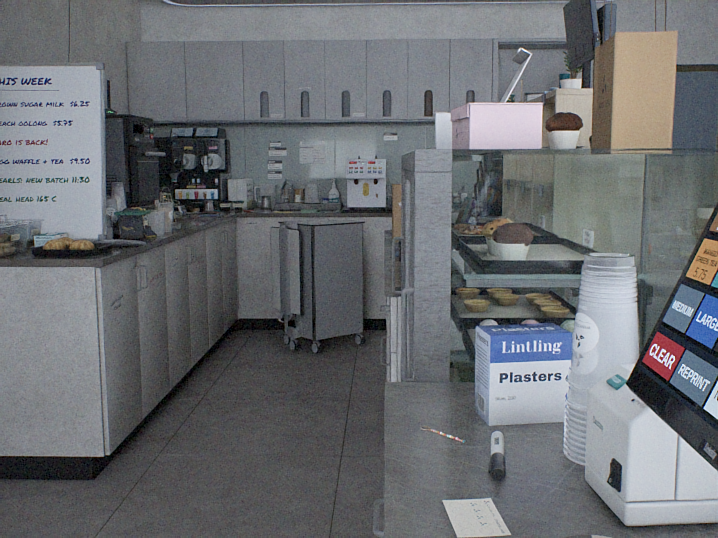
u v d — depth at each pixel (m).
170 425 3.829
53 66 3.675
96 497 3.005
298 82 6.142
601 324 0.928
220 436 3.671
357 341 5.504
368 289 5.892
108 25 5.771
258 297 5.925
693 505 0.780
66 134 3.682
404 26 6.478
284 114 6.179
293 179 6.665
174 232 4.211
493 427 1.087
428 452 0.994
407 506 0.838
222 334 5.370
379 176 5.889
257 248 5.874
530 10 6.431
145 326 3.640
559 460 0.966
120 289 3.296
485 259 1.482
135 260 3.494
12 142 3.680
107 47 5.750
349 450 3.485
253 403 4.175
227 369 4.868
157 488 3.086
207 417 3.947
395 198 3.521
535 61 6.466
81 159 3.685
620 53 1.649
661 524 0.781
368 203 6.035
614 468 0.787
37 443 3.156
